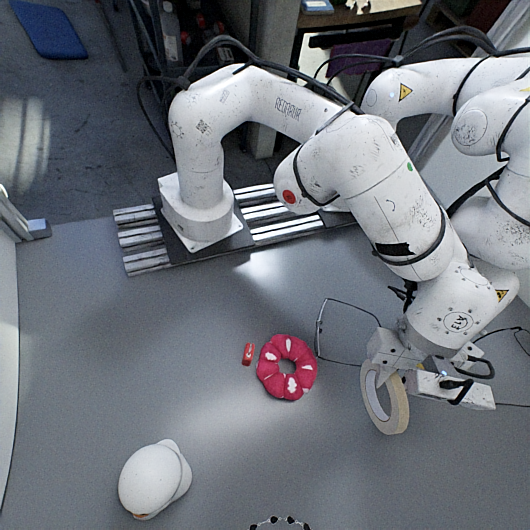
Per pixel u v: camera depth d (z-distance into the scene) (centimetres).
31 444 50.7
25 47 233.1
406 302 46.9
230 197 65.1
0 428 48.5
